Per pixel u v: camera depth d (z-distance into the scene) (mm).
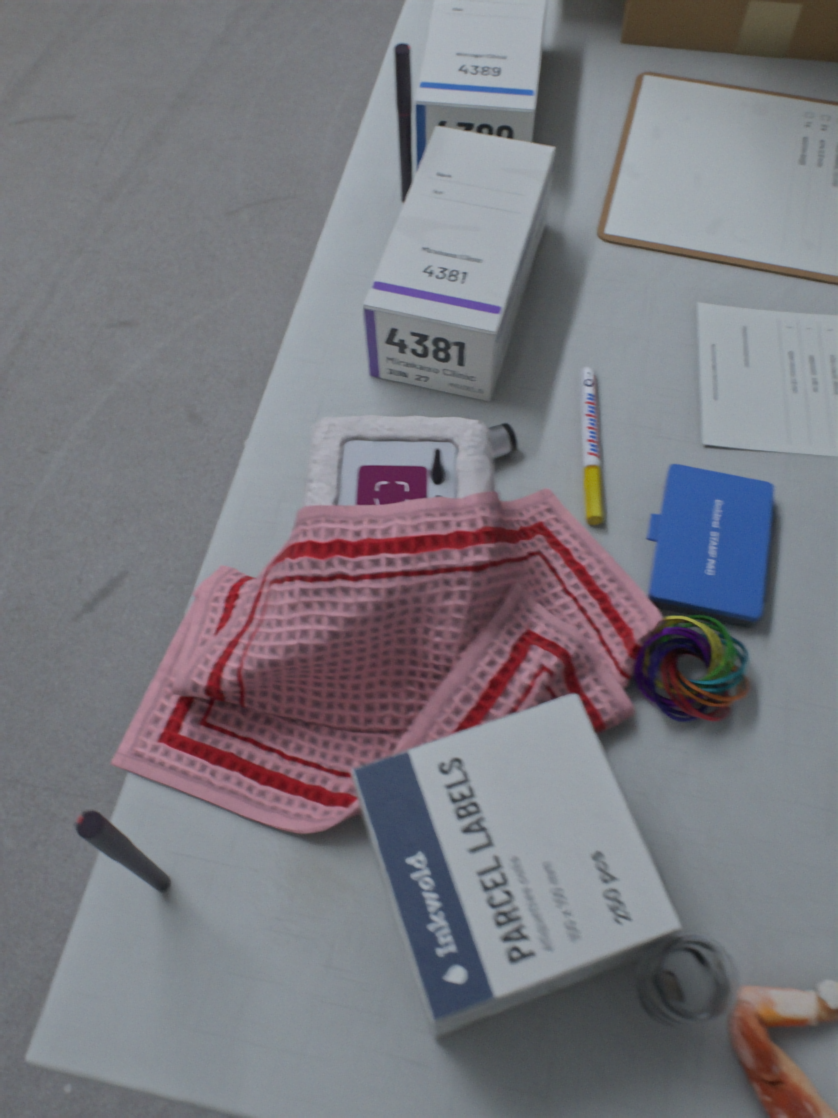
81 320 2005
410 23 1008
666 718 656
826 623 687
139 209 2153
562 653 624
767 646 679
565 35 997
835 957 585
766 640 682
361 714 644
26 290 2045
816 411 772
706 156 906
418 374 774
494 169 790
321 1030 569
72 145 2253
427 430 637
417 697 641
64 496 1806
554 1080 556
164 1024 572
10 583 1722
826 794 631
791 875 607
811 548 715
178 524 1775
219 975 584
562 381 789
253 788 633
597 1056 561
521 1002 556
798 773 637
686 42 978
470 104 828
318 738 648
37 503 1799
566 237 864
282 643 601
